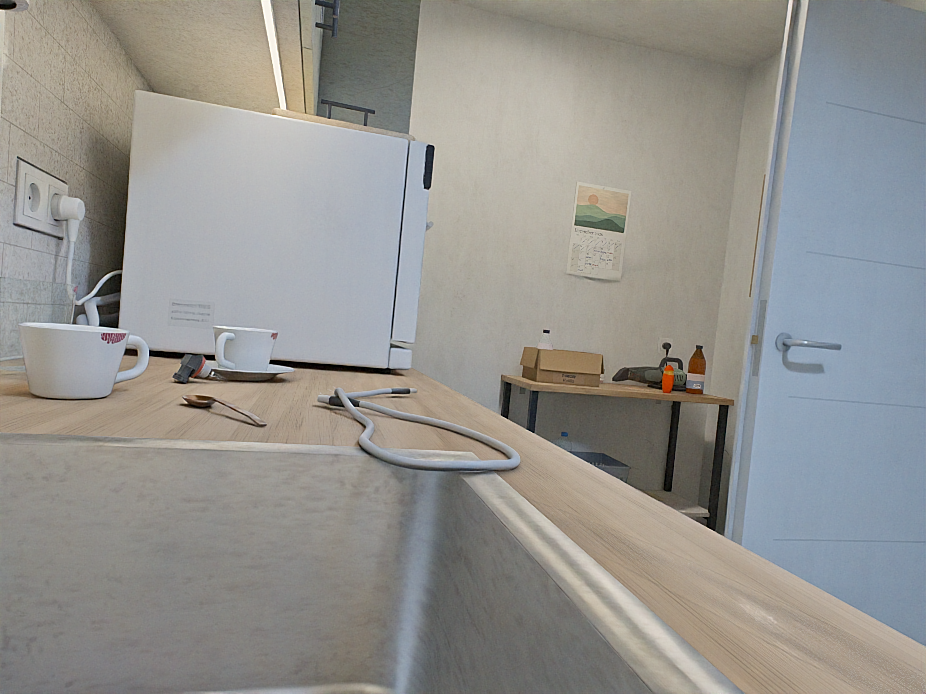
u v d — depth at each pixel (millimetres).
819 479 1731
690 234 3190
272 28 988
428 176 1125
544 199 2987
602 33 2974
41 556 380
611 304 3105
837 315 1714
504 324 2974
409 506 431
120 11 1010
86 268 1056
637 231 3116
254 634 410
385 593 429
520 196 2957
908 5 2369
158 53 1160
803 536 1727
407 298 1129
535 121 2953
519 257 2973
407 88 1676
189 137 1025
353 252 1100
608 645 196
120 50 1140
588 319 3079
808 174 1658
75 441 392
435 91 2830
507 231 2951
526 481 408
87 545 386
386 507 432
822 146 1665
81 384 552
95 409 520
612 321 3112
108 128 1107
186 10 980
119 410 525
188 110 1023
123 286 1015
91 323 951
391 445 484
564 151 2997
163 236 1024
